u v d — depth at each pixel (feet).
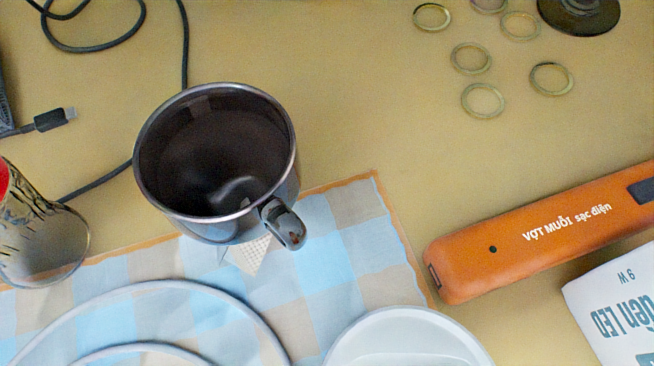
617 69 1.042
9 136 0.989
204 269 0.847
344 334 0.410
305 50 1.092
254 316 0.792
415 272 0.836
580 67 1.047
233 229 0.652
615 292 0.661
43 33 1.136
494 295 0.816
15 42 1.125
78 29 1.140
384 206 0.898
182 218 0.618
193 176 0.824
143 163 0.675
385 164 0.944
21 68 1.086
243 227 0.657
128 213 0.908
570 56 1.063
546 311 0.802
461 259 0.738
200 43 1.111
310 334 0.790
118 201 0.920
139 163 0.663
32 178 0.949
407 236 0.871
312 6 1.159
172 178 0.766
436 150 0.957
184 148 0.788
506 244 0.750
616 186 0.800
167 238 0.878
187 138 0.787
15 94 1.051
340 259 0.850
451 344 0.416
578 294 0.757
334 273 0.838
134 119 1.012
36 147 0.984
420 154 0.953
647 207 0.782
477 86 1.018
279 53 1.090
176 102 0.716
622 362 0.700
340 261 0.849
